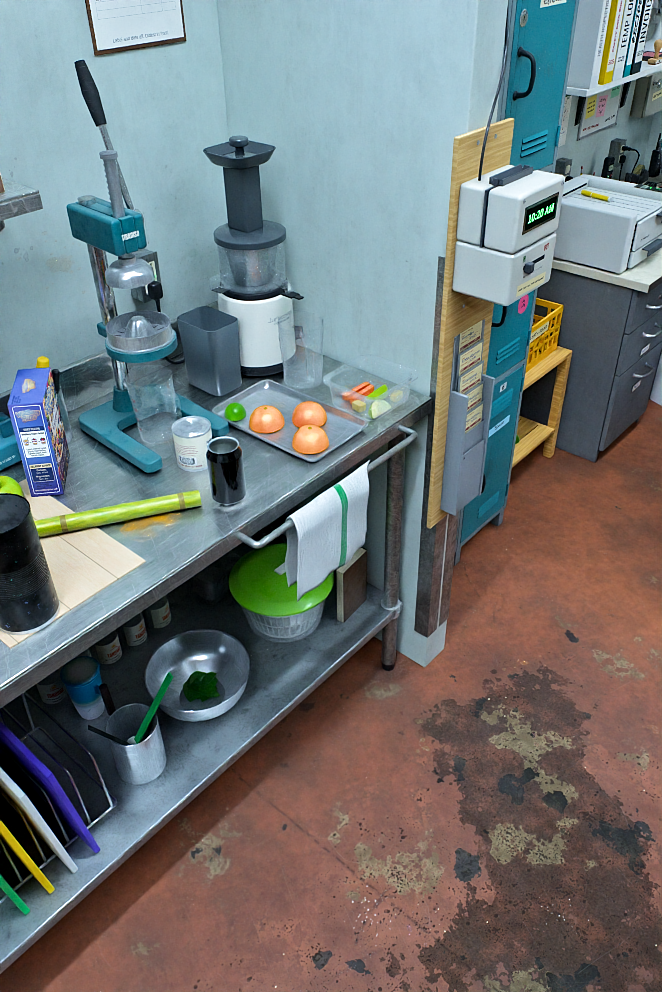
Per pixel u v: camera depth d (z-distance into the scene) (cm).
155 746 172.6
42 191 157.6
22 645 123.3
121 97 162.5
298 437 163.0
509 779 205.0
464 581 263.5
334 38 155.5
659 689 227.1
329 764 209.3
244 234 173.4
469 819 196.4
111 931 176.6
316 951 172.6
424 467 195.0
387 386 185.4
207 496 152.8
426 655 231.6
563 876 184.8
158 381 188.9
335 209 175.4
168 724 188.7
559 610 252.4
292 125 172.4
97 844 161.8
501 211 145.3
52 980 168.8
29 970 170.4
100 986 167.7
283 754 212.0
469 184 147.7
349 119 162.0
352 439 167.8
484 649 240.0
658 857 188.0
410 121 153.0
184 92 173.2
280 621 213.1
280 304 181.0
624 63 263.3
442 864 187.5
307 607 197.9
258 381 188.2
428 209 159.6
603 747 212.2
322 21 155.4
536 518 289.1
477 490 199.8
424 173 156.3
